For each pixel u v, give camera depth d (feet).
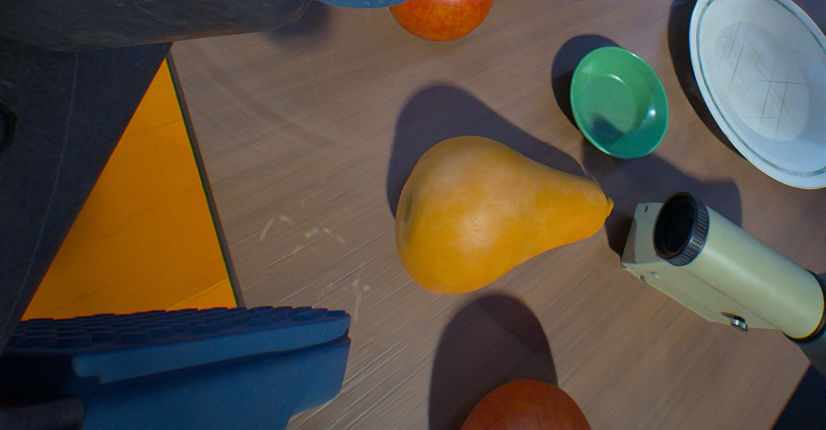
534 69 0.947
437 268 0.560
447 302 0.696
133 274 0.977
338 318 0.221
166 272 0.998
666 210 0.743
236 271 0.615
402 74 0.829
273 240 0.646
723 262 0.648
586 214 0.733
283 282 0.629
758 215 1.010
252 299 0.608
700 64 1.071
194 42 0.718
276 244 0.645
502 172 0.615
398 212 0.641
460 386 0.656
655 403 0.750
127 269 0.976
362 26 0.840
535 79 0.937
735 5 1.258
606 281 0.808
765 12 1.303
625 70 1.001
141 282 0.976
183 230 1.041
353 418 0.595
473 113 0.850
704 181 0.992
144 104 1.117
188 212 1.059
